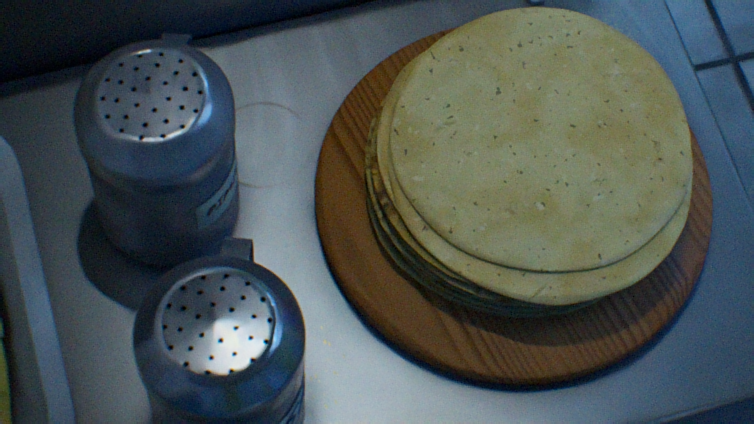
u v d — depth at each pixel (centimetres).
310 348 77.4
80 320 77.2
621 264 75.8
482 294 75.3
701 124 85.0
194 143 71.5
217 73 73.7
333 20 86.5
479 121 78.7
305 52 85.4
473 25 81.4
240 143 82.5
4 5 78.6
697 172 82.0
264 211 80.7
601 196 77.2
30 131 81.9
